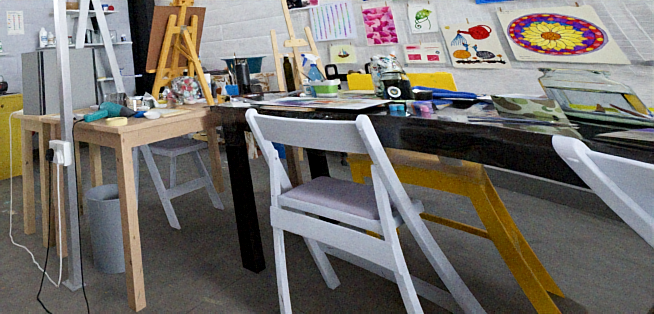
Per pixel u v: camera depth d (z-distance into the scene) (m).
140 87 5.590
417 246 2.119
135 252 1.694
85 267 2.027
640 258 2.425
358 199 1.495
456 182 1.800
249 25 4.511
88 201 2.044
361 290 1.755
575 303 1.951
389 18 3.413
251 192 1.946
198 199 2.844
